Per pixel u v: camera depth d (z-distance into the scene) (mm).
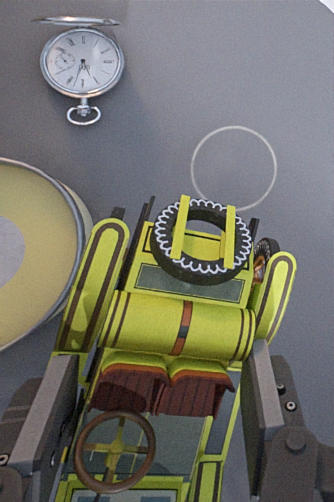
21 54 293
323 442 291
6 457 108
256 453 121
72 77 291
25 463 104
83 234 232
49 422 114
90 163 290
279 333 300
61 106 293
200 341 140
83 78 293
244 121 332
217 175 315
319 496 110
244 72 342
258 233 313
